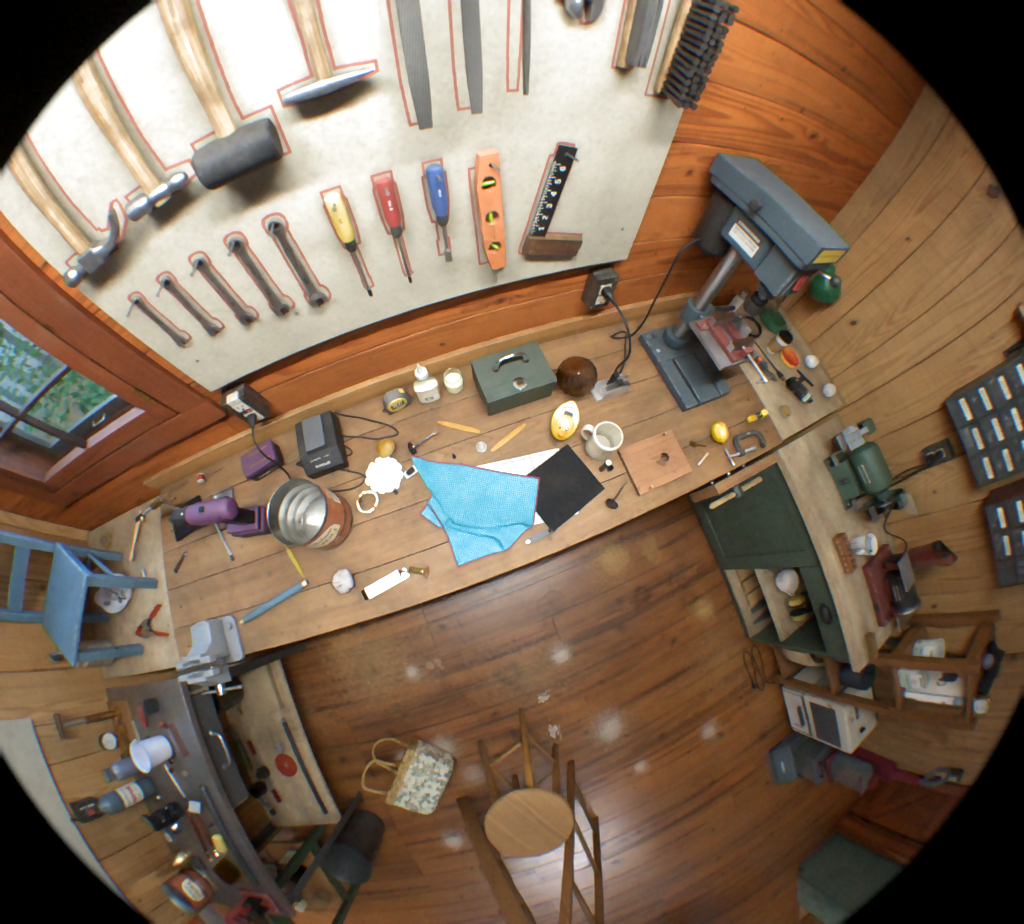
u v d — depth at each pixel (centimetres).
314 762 111.2
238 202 32.7
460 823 122.4
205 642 64.7
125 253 28.2
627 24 23.0
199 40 11.0
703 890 96.7
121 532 83.3
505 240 58.7
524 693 146.3
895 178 45.1
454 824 122.2
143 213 23.8
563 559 167.1
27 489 47.0
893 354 75.0
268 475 86.8
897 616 72.6
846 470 92.1
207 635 65.6
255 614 72.9
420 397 89.1
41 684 38.7
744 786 122.4
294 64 20.3
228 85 18.6
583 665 150.4
